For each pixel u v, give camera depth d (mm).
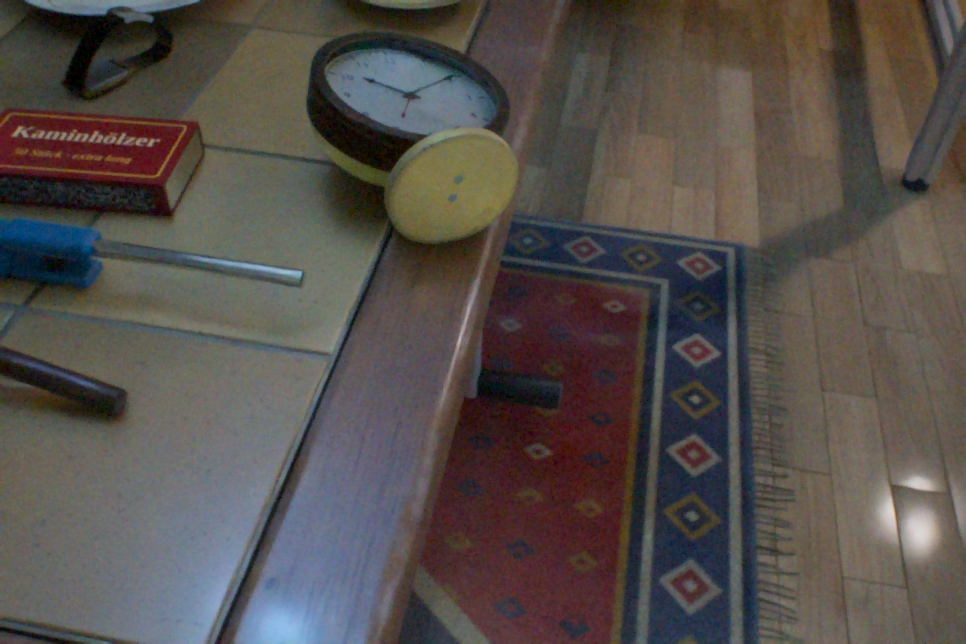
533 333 1267
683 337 1272
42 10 676
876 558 1034
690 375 1220
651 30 1945
